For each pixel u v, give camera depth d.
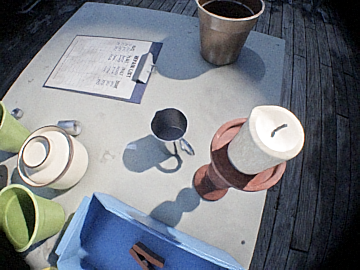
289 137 0.109
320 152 1.262
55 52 0.545
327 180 1.165
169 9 1.977
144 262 0.286
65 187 0.340
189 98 0.455
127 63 0.503
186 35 0.551
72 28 0.593
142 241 0.325
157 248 0.319
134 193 0.365
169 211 0.350
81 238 0.311
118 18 0.601
